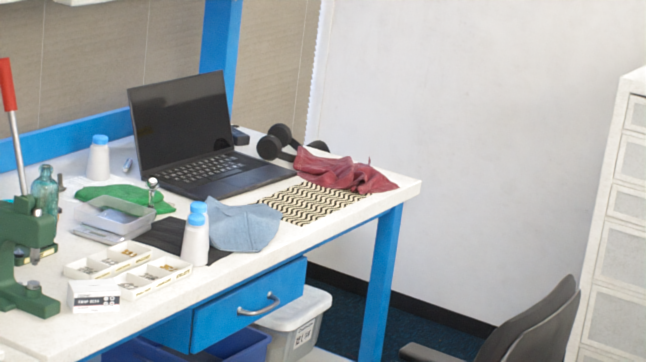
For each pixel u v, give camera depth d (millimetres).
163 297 2733
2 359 2380
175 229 3098
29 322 2549
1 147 3241
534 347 2376
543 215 4410
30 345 2459
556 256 4417
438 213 4618
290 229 3196
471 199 4538
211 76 3616
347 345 4448
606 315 3685
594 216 3640
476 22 4389
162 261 2879
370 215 3455
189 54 4054
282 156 3670
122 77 3796
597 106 4230
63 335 2514
